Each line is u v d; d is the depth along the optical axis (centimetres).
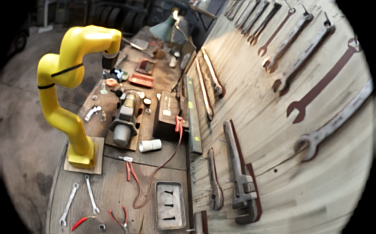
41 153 99.5
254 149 36.0
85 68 206.4
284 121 28.6
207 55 80.8
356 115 11.3
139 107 81.0
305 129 22.7
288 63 28.9
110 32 38.8
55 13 236.6
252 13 45.1
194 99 85.3
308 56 22.6
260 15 40.1
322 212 13.0
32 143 97.0
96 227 38.9
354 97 11.7
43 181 85.4
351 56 11.2
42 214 64.4
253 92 41.1
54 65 22.7
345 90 13.8
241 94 46.7
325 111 18.4
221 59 65.4
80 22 315.0
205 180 54.6
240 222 28.9
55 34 225.3
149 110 90.1
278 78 29.5
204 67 83.9
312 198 16.4
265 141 33.0
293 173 22.8
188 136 82.4
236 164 38.2
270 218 23.5
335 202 11.3
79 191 44.8
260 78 38.9
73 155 46.1
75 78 26.7
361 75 9.6
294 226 17.1
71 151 46.5
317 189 16.2
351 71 11.9
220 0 118.6
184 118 76.2
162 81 118.2
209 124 63.3
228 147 43.9
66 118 35.0
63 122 34.2
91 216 40.9
